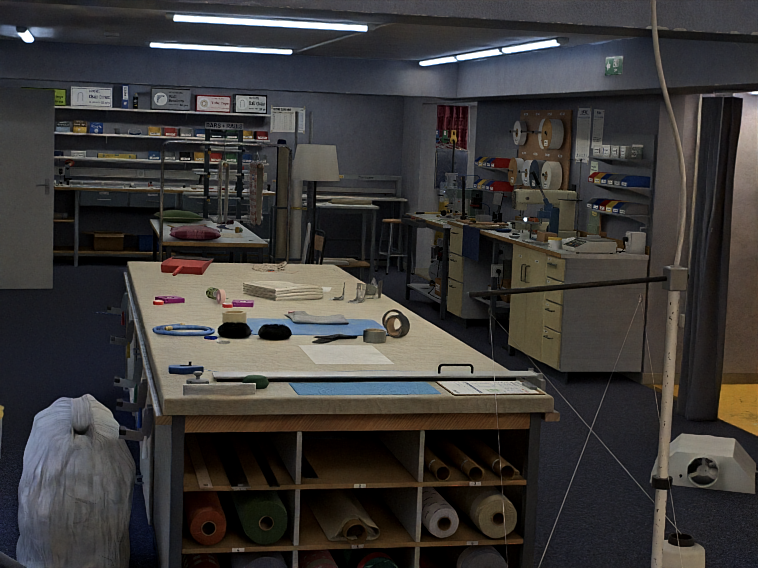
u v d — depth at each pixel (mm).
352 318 6105
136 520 5695
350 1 3552
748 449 7454
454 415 4440
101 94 15443
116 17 8553
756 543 5713
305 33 9359
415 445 4485
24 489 4700
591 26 3726
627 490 6489
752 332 9429
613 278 9159
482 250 11534
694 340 8239
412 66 12416
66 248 15479
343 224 16484
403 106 16465
